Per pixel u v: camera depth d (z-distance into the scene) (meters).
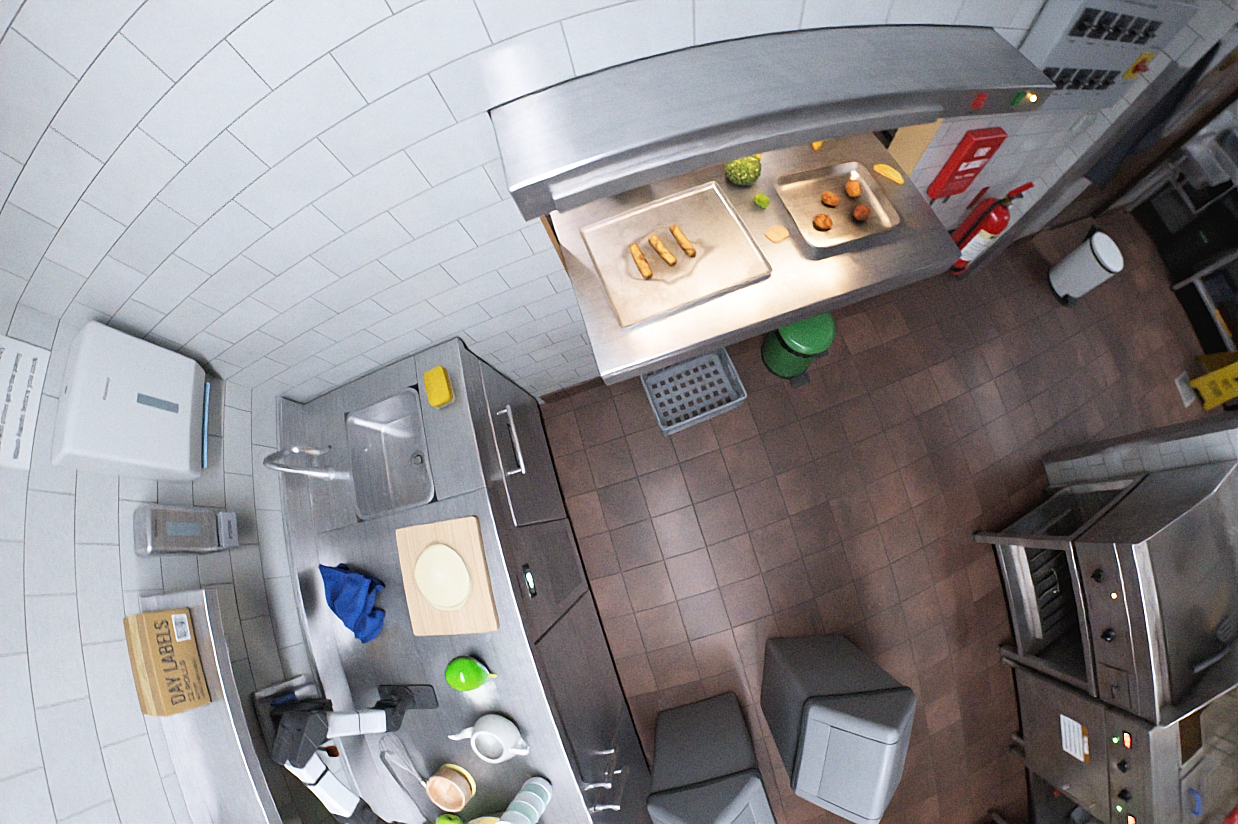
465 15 0.383
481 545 0.945
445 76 0.457
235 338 0.776
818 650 1.315
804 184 0.987
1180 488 0.580
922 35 0.460
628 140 0.467
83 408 0.411
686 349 0.944
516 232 0.828
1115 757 0.479
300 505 1.032
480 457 1.027
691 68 0.493
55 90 0.176
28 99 0.158
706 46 0.505
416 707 0.852
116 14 0.166
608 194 0.521
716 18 0.462
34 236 0.283
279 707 0.659
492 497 1.012
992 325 1.668
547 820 0.724
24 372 0.341
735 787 0.850
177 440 0.619
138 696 0.347
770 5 0.445
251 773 0.384
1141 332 1.398
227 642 0.541
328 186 0.549
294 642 0.828
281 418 1.066
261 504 0.913
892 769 0.660
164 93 0.277
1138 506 0.695
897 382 1.709
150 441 0.550
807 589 1.552
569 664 1.080
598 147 0.471
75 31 0.148
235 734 0.404
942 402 1.637
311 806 0.581
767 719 1.278
